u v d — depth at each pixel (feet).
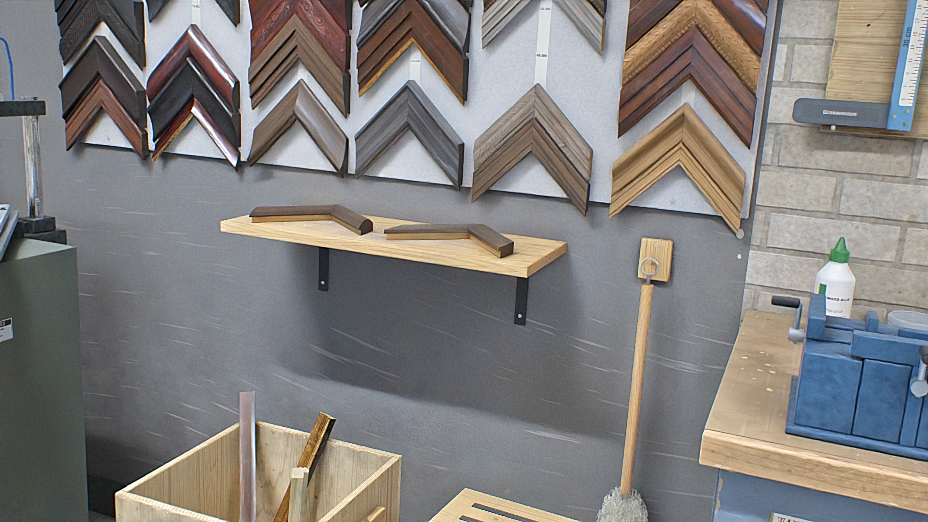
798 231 5.183
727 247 5.357
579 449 5.996
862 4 4.781
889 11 4.738
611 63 5.377
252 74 6.256
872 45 4.799
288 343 6.774
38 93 7.269
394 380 6.466
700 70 5.095
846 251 4.804
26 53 7.235
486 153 5.739
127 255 7.234
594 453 5.958
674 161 5.277
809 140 5.066
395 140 5.974
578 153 5.475
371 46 5.855
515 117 5.589
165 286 7.141
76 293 5.863
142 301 7.267
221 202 6.764
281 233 5.597
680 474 5.750
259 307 6.816
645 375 5.714
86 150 7.188
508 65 5.632
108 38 6.829
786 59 5.031
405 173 6.063
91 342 7.579
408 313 6.312
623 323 5.704
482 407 6.224
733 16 4.988
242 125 6.507
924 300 4.994
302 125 6.196
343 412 6.698
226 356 7.035
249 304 6.848
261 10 6.179
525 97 5.541
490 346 6.108
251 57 6.275
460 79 5.676
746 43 4.996
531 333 5.969
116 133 6.983
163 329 7.237
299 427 6.888
